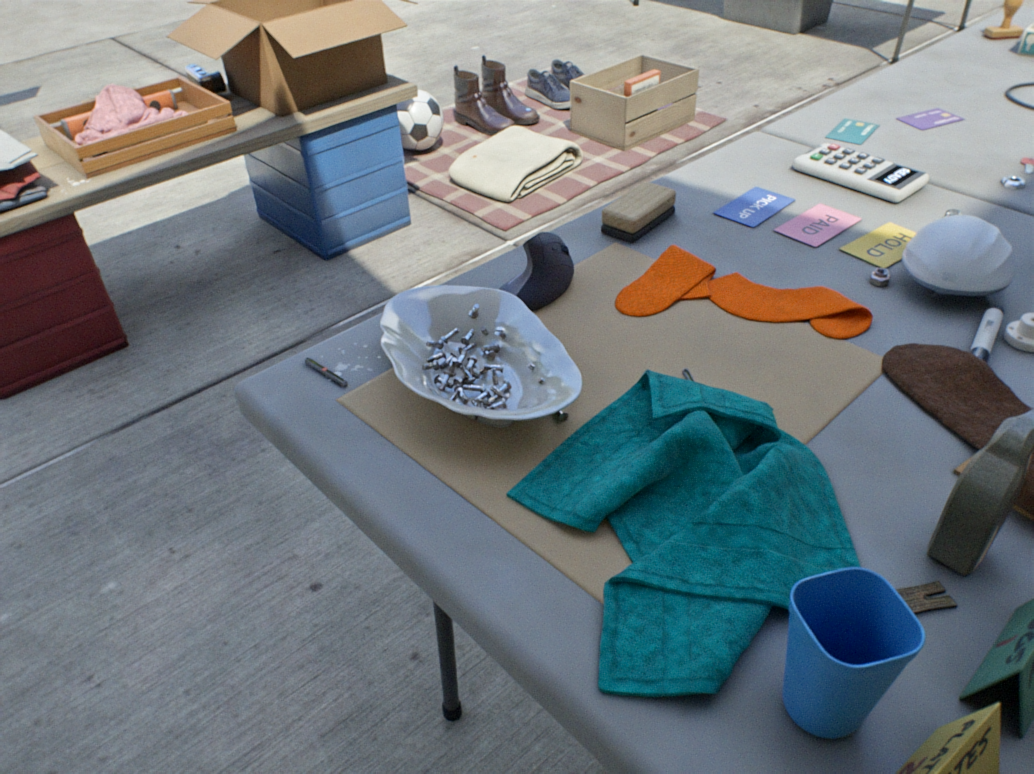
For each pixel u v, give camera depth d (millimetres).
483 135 3171
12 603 1557
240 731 1340
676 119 3109
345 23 2163
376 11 2220
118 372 2105
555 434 755
